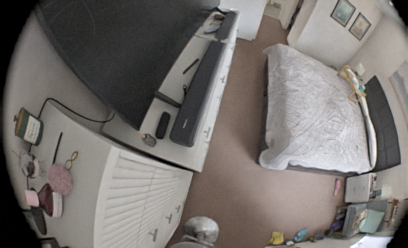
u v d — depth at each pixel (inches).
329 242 27.67
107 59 8.45
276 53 59.60
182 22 19.83
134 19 9.38
